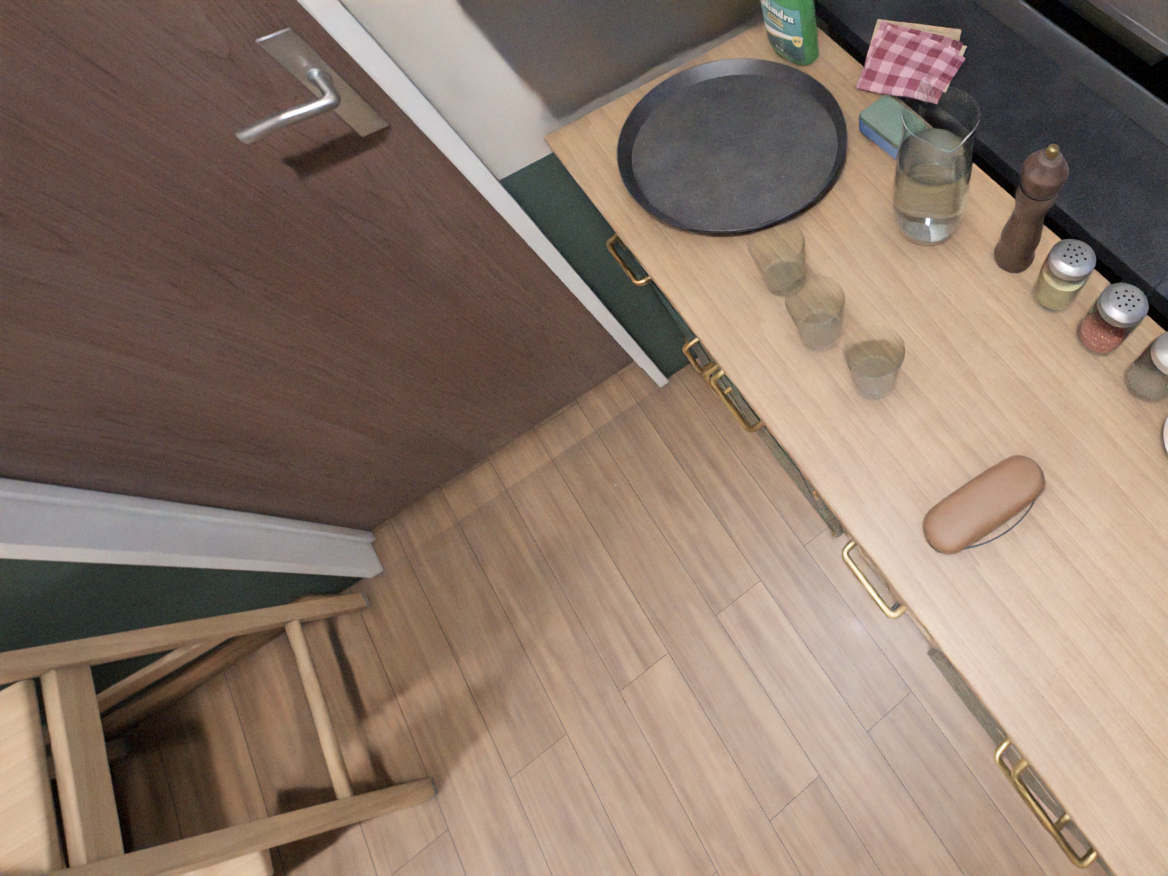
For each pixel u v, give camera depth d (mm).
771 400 759
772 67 974
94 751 971
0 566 970
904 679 1434
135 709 1384
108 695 1177
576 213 1116
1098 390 758
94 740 978
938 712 1405
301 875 1314
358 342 1154
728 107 956
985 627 650
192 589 1230
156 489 1139
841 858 1299
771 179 896
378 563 1552
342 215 970
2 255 787
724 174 901
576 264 1208
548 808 1344
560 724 1407
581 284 1239
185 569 1182
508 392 1522
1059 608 657
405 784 1310
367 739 1405
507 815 1341
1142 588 664
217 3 729
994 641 645
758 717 1406
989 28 997
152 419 1038
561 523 1592
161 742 1418
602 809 1341
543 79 899
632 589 1523
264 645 1488
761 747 1382
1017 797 1338
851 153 920
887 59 961
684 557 1553
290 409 1174
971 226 862
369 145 920
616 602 1512
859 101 963
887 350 785
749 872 1293
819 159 910
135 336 932
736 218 868
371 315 1128
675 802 1343
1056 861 1294
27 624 1075
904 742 1382
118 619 1180
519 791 1358
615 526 1587
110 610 1153
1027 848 1302
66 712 972
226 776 1387
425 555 1565
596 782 1361
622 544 1568
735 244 855
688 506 1606
